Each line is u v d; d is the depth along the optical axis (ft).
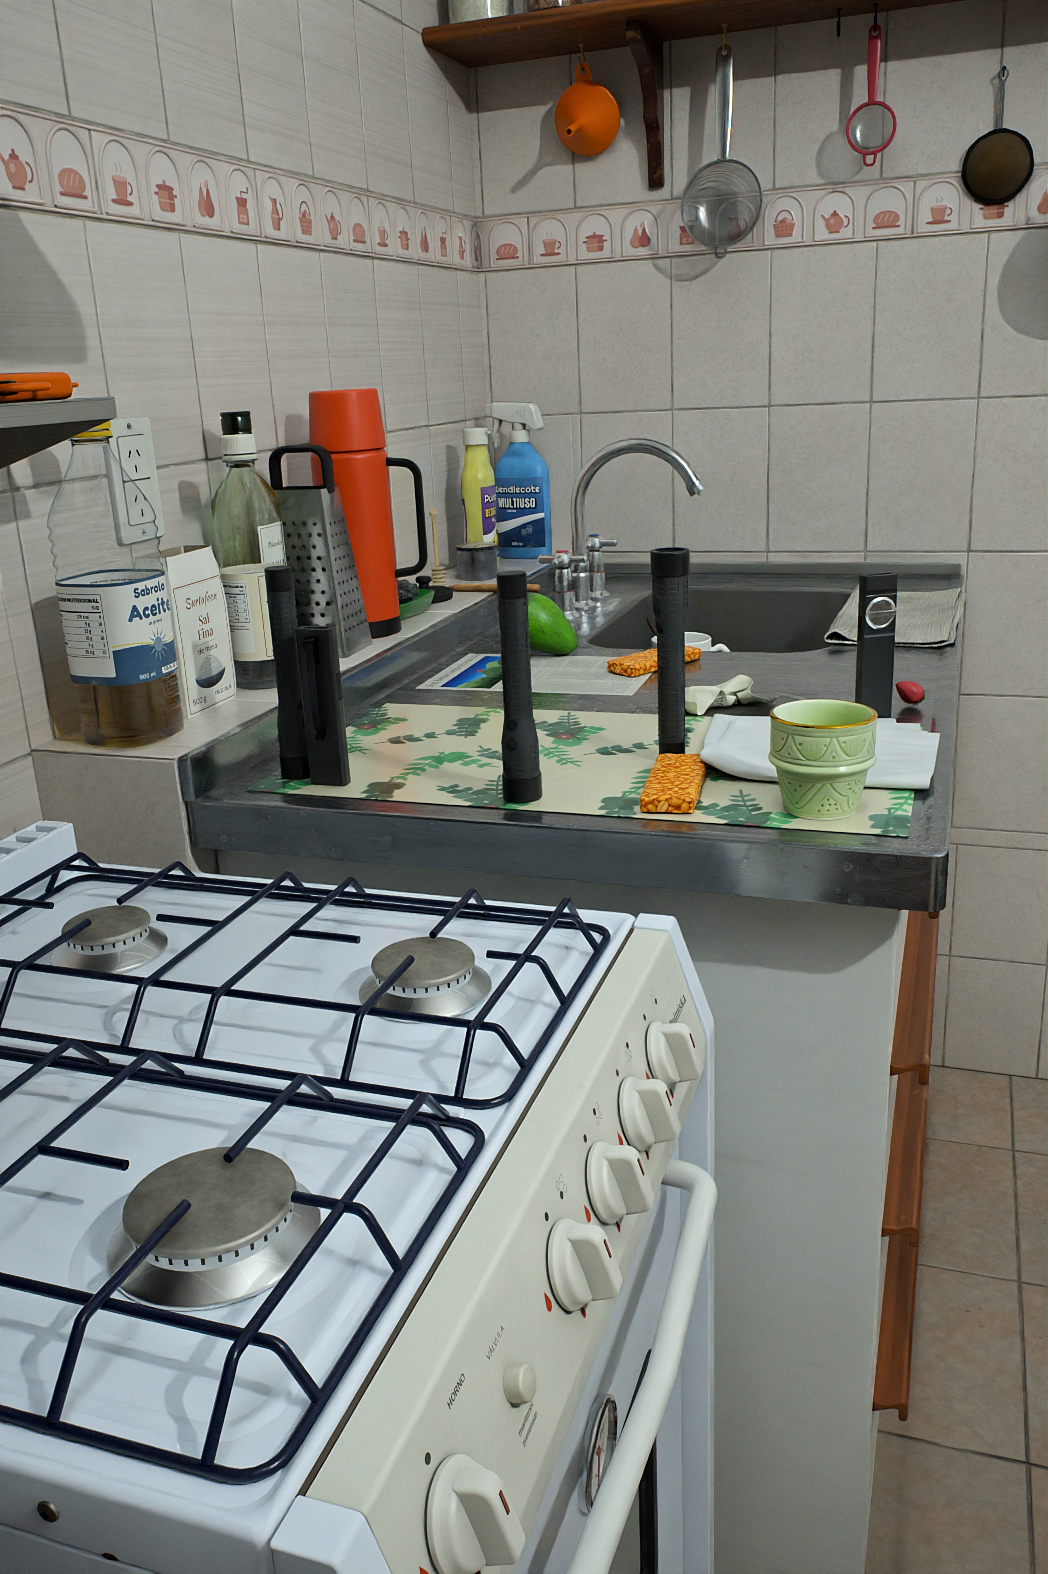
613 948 2.681
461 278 6.485
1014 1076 7.122
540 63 6.272
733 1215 3.523
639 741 3.876
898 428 6.257
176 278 4.186
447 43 5.882
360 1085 2.221
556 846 3.192
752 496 6.594
